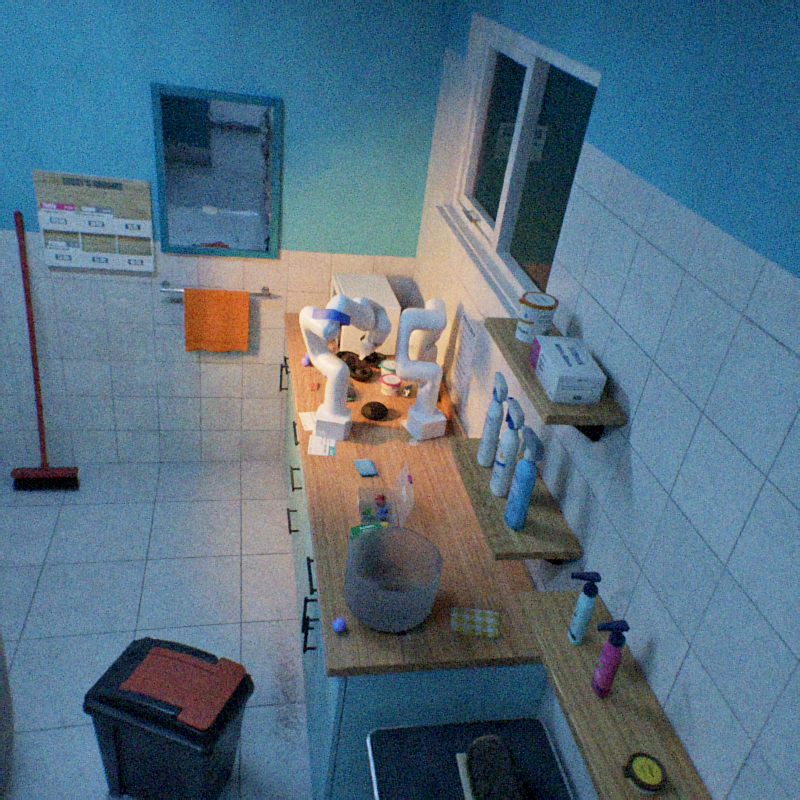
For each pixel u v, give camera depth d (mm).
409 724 2028
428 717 2154
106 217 3319
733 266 1388
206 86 3149
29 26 2956
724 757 1422
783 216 1275
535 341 1854
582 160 1971
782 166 1282
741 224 1372
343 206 3500
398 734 1999
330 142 3343
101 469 3952
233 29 3063
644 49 1703
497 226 2694
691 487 1499
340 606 2144
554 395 1723
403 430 2944
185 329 3602
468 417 2860
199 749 2251
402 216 3575
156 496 3824
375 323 2755
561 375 1699
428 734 2010
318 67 3183
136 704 2287
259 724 2841
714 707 1444
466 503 2607
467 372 2870
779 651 1280
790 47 1280
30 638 3051
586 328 1929
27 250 3370
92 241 3381
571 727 1551
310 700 2651
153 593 3299
